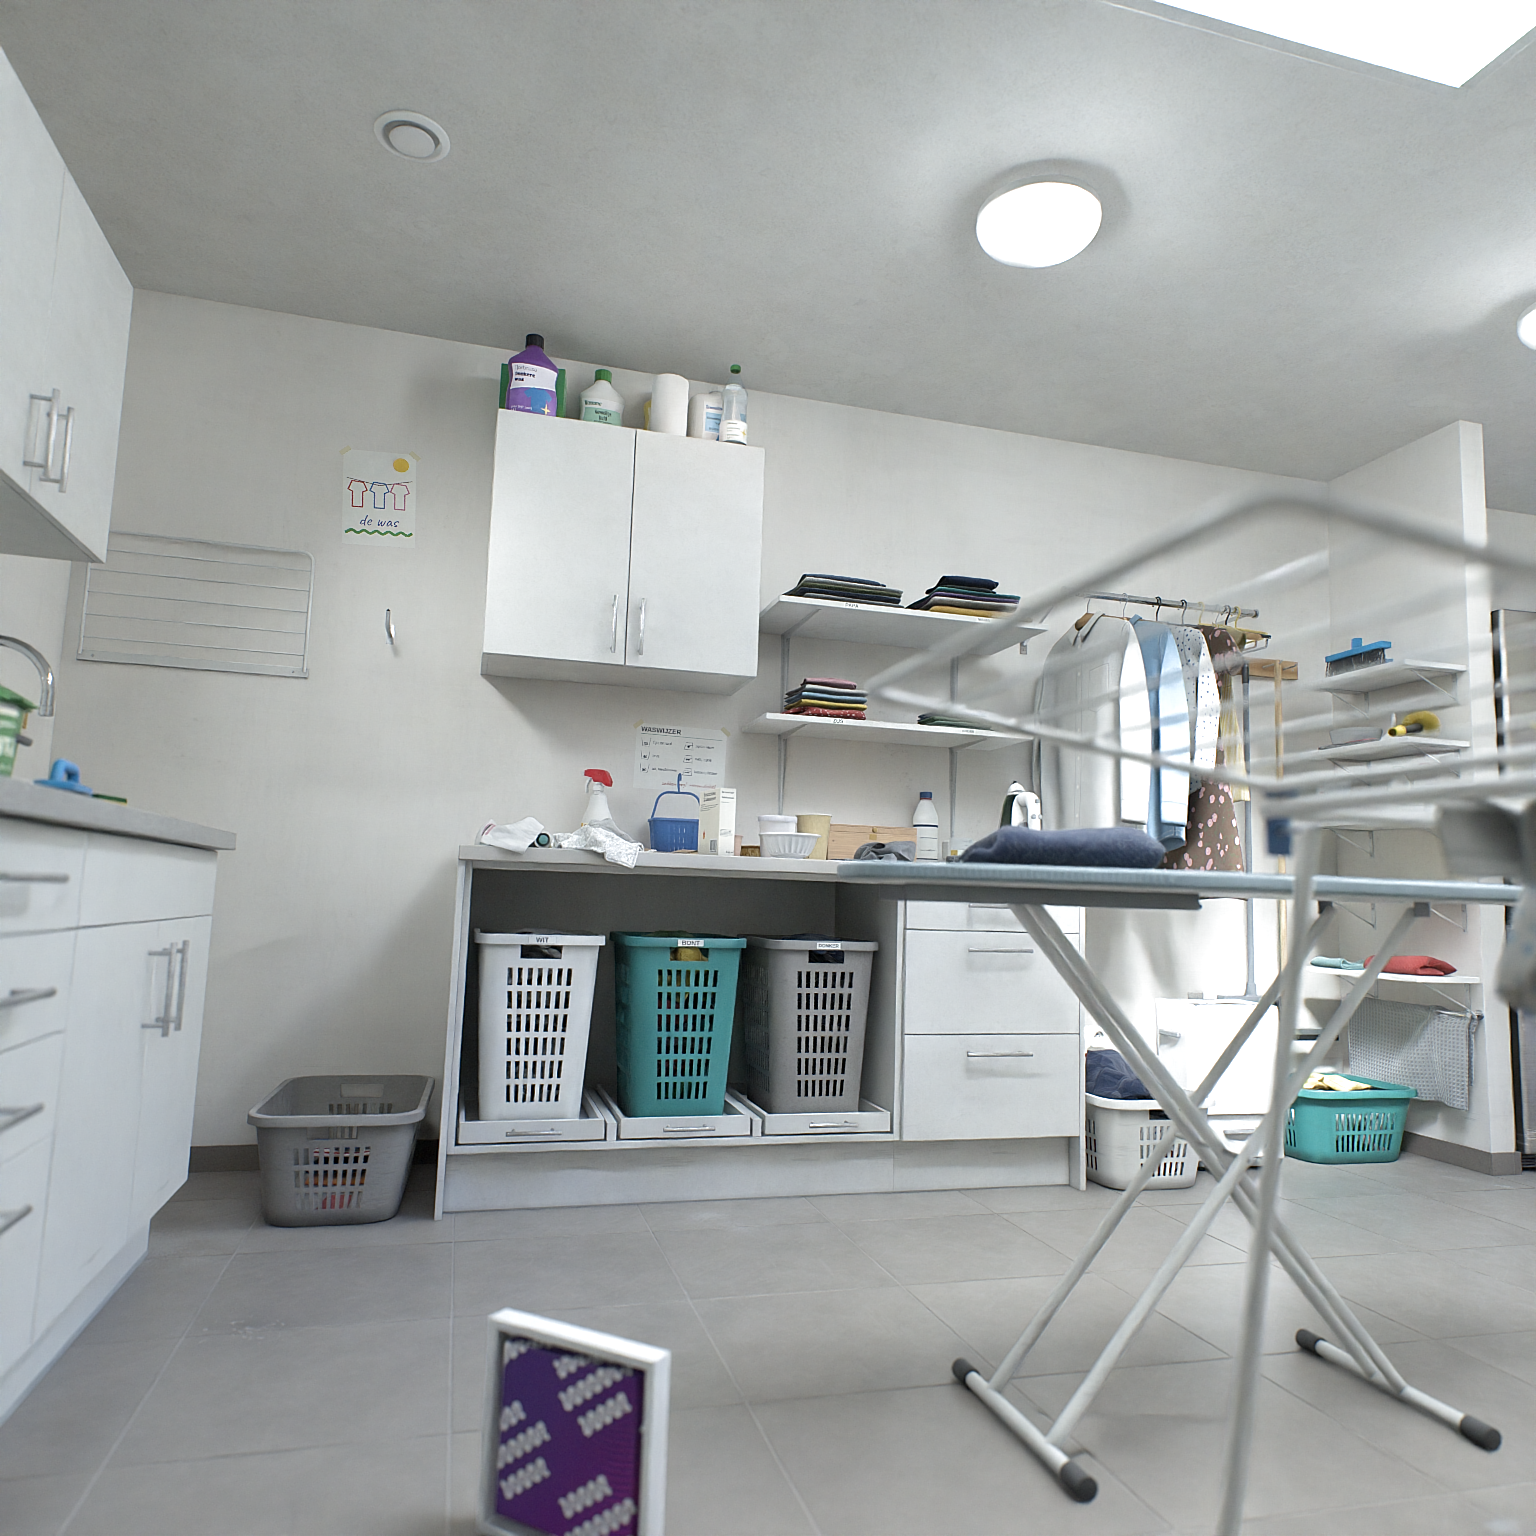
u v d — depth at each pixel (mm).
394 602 3315
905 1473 1538
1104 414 3814
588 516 3170
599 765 3436
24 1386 1687
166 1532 1350
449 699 3330
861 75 2292
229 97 2420
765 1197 2918
